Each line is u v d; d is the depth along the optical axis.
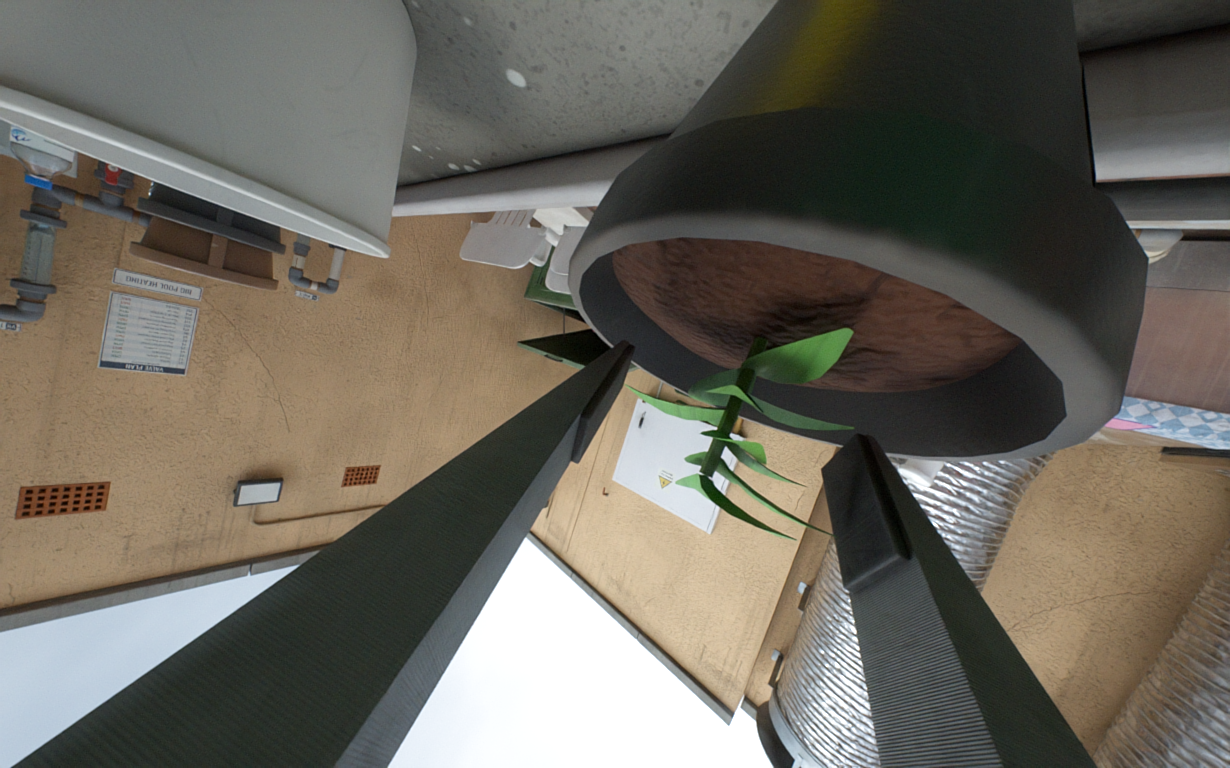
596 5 0.195
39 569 1.589
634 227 0.053
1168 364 1.153
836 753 1.964
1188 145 0.114
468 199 0.407
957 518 1.691
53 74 0.149
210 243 0.476
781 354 0.068
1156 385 1.162
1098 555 1.932
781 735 2.196
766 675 2.838
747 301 0.075
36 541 1.561
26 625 1.581
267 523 2.174
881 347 0.070
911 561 0.055
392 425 2.594
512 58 0.253
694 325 0.098
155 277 1.596
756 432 2.863
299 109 0.193
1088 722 1.890
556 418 0.062
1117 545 1.899
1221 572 1.452
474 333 2.880
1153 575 1.822
